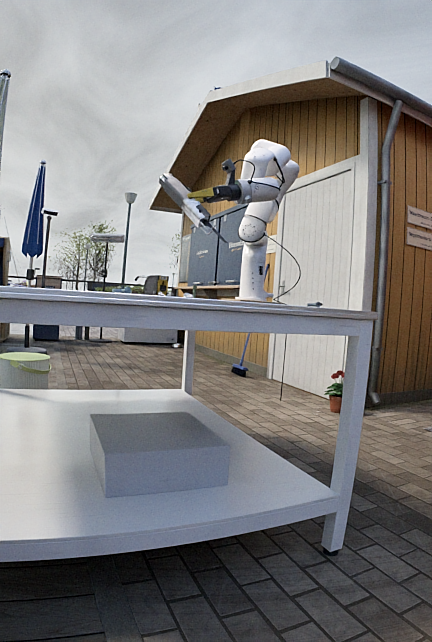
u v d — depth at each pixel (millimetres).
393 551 1164
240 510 1012
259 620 850
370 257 3131
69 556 796
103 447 1048
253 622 842
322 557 1144
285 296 4150
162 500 1033
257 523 1009
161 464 1073
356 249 3201
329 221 3539
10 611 751
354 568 1078
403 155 3265
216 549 1169
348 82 2751
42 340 6051
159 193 7082
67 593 866
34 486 1006
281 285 4108
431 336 3556
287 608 899
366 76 2695
